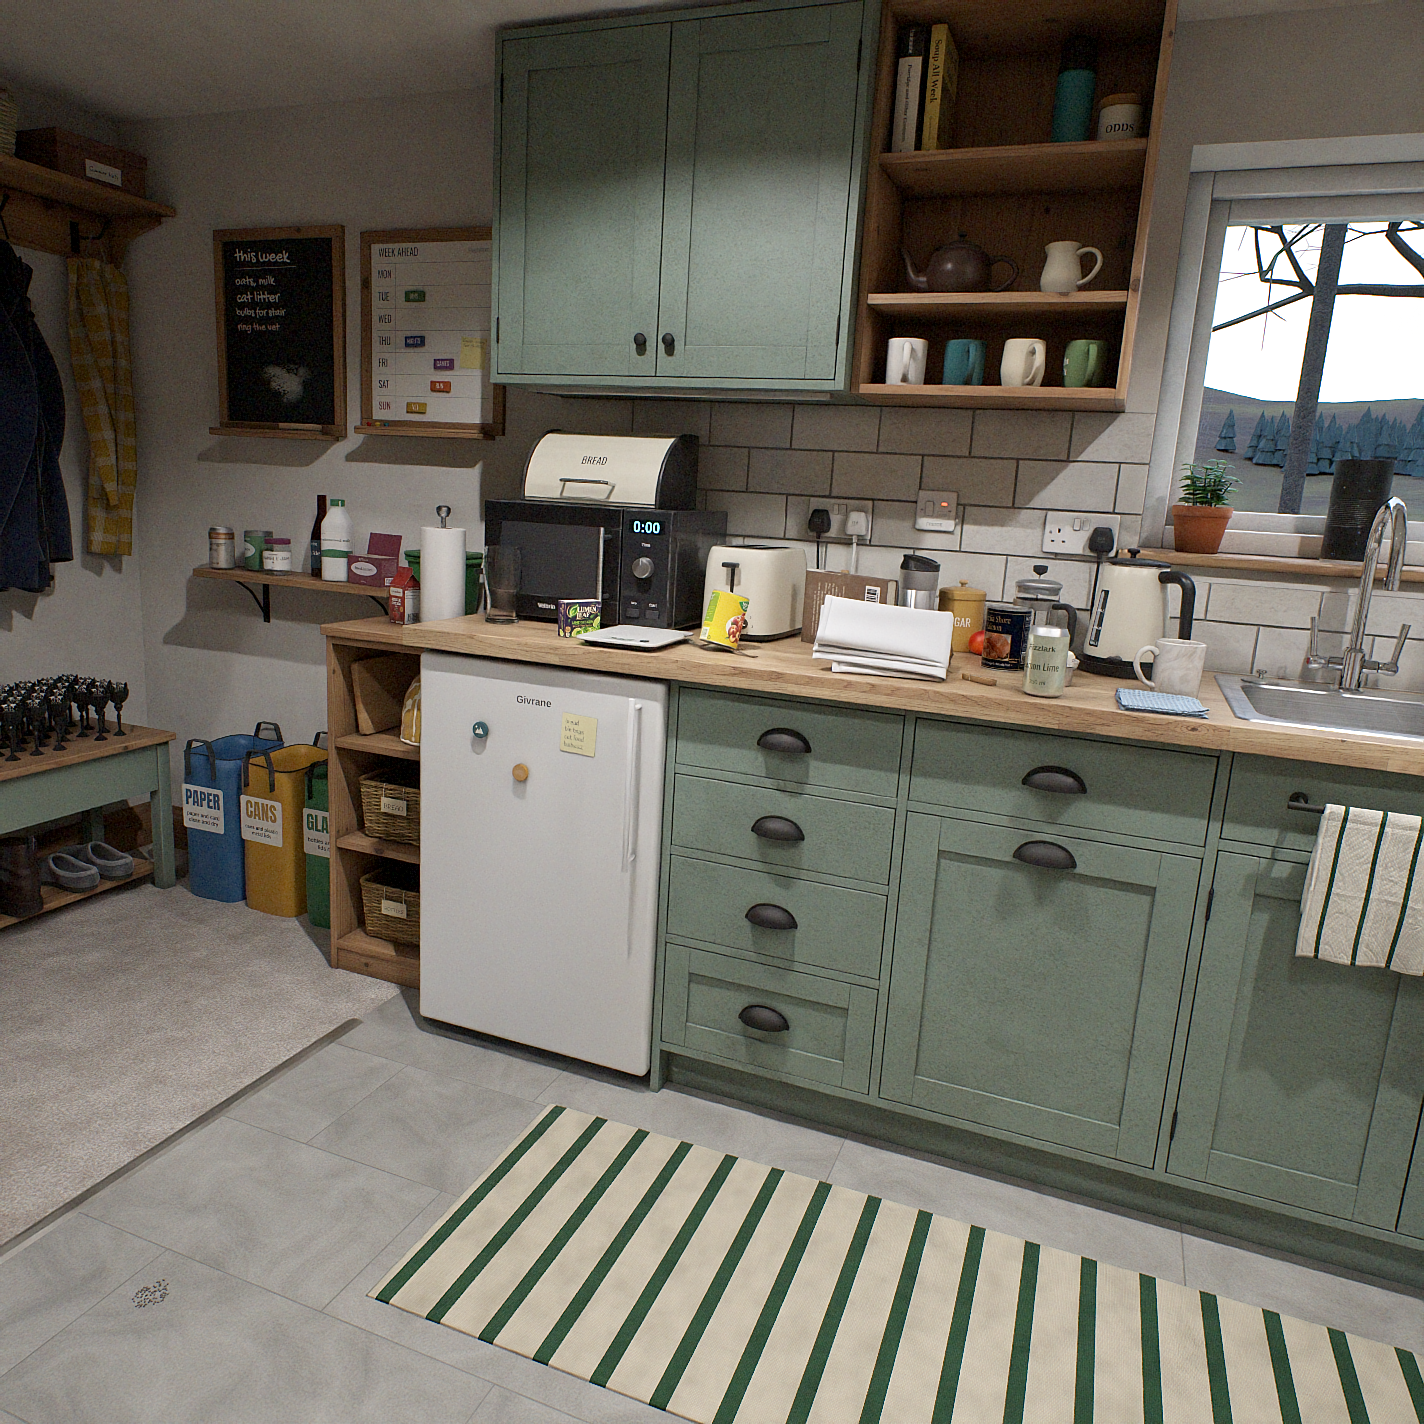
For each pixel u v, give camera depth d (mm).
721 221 2065
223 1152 1884
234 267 2891
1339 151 2007
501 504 2278
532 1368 1465
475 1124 2008
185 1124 1957
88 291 2852
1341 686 1969
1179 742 1630
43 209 2786
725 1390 1442
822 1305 1603
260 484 2993
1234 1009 1710
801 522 2419
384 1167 1869
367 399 2790
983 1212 1842
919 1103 1935
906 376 2076
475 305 2636
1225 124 1995
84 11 2235
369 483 2854
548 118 2161
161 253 2986
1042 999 1824
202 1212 1731
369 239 2707
